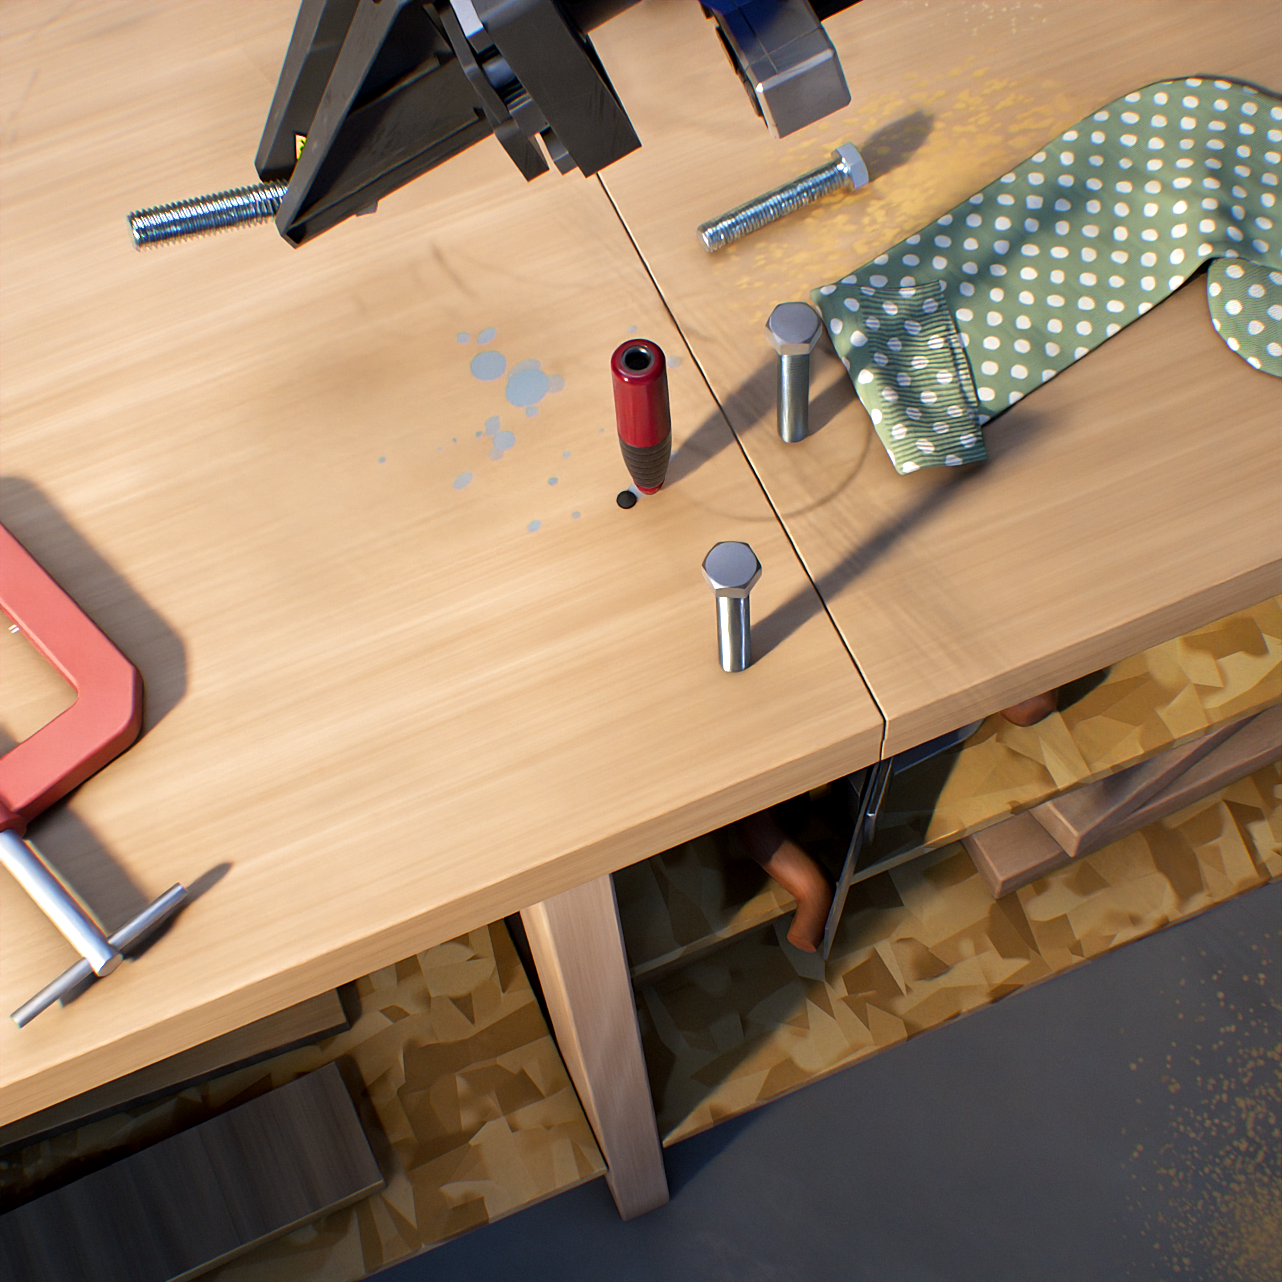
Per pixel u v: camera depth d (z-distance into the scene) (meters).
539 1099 1.503
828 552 0.843
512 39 0.575
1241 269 0.885
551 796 0.803
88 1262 1.451
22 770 0.801
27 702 0.833
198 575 0.853
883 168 0.924
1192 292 0.887
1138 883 1.549
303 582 0.849
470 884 0.790
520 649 0.831
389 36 0.610
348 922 0.786
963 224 0.905
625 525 0.853
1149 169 0.912
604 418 0.876
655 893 1.269
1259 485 0.846
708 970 1.538
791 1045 1.510
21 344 0.908
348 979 0.813
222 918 0.789
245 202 0.652
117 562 0.858
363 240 0.922
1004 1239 1.607
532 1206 1.636
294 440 0.879
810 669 0.821
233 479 0.872
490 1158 1.487
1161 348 0.876
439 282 0.910
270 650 0.837
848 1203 1.625
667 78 0.952
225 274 0.918
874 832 1.249
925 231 0.905
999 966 1.527
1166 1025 1.672
